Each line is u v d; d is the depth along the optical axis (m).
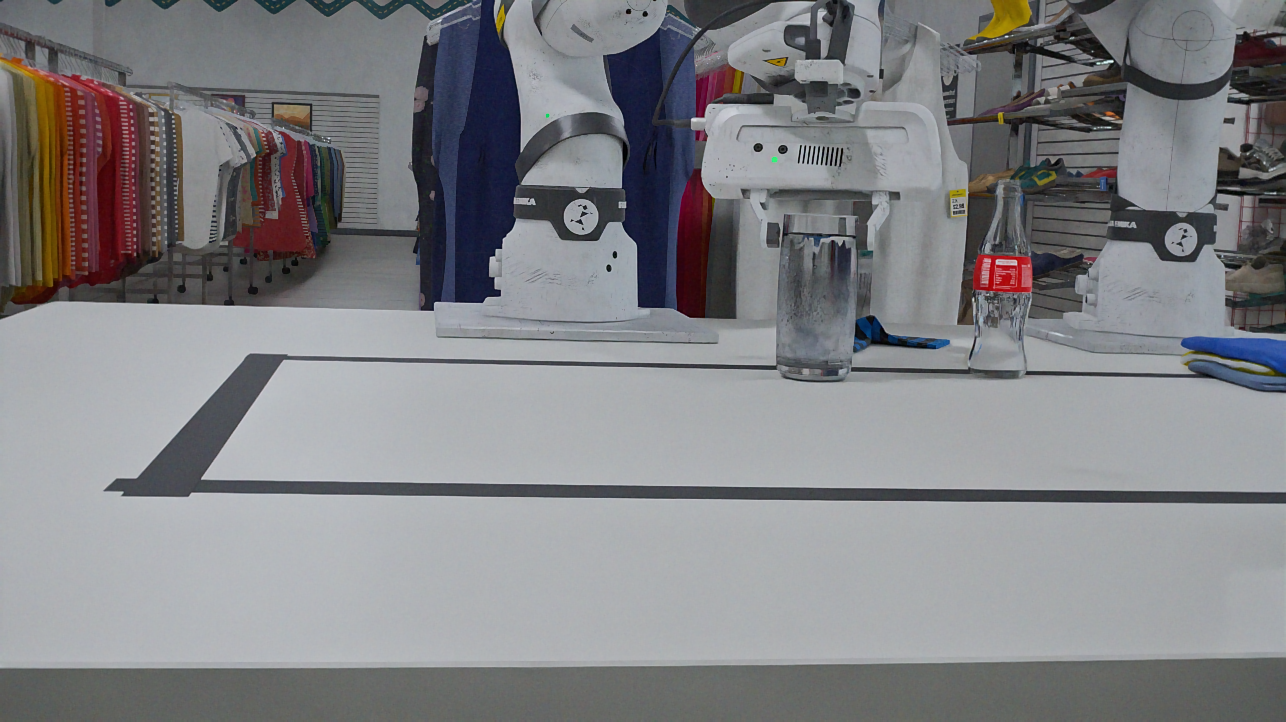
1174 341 1.628
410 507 0.721
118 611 0.533
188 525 0.666
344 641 0.510
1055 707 0.526
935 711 0.519
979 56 10.147
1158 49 1.598
